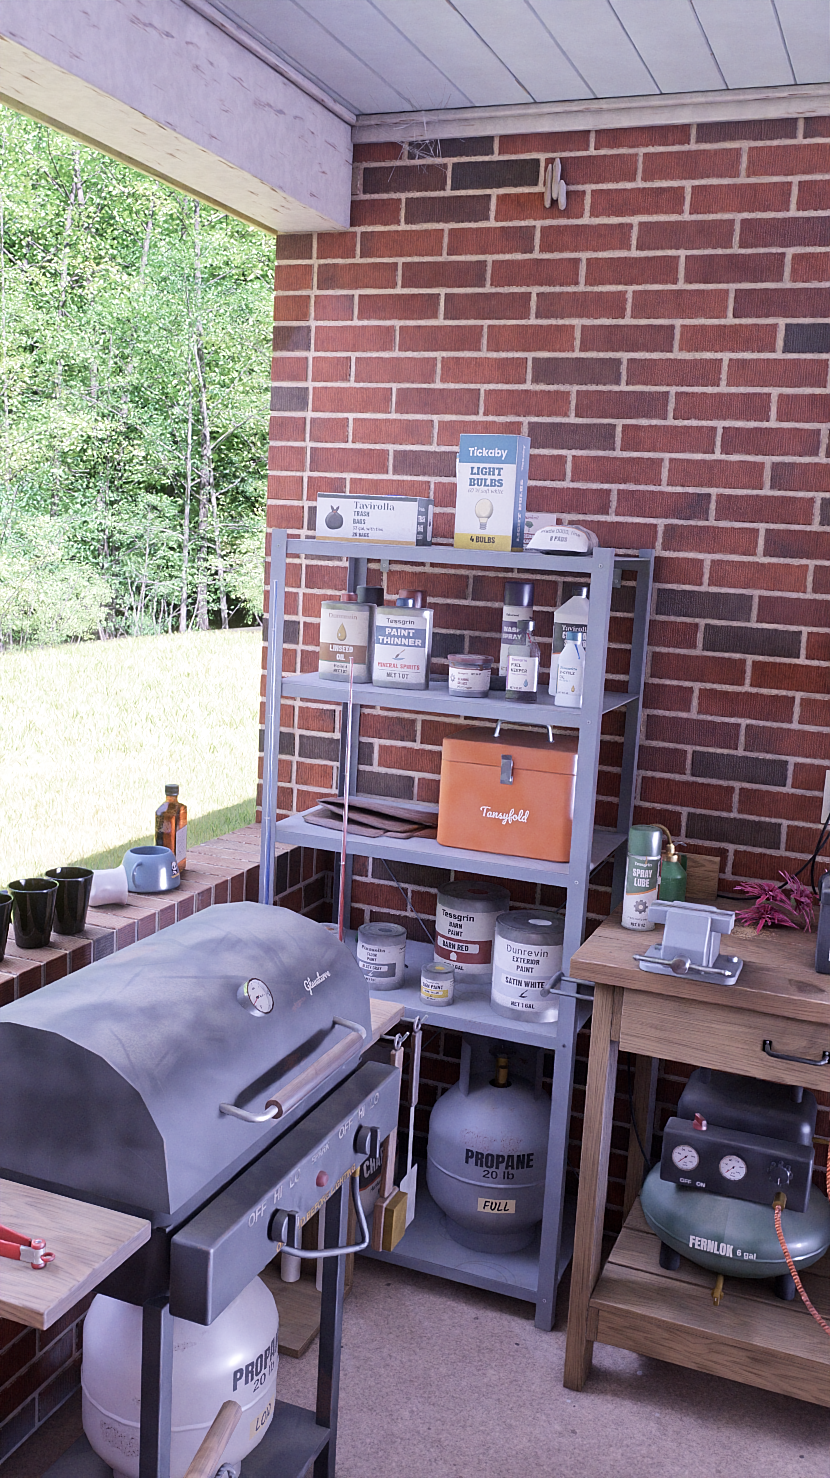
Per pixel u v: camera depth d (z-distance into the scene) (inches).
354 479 119.67
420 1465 89.27
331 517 105.83
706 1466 90.72
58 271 1483.21
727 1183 96.51
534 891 118.32
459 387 114.92
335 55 99.60
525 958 103.69
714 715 110.22
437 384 115.64
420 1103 125.54
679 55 95.69
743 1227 95.19
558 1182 103.11
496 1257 109.78
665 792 112.62
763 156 103.04
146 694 591.06
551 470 112.69
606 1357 102.18
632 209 107.32
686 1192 98.53
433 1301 108.32
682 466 108.51
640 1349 95.61
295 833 108.02
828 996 86.87
